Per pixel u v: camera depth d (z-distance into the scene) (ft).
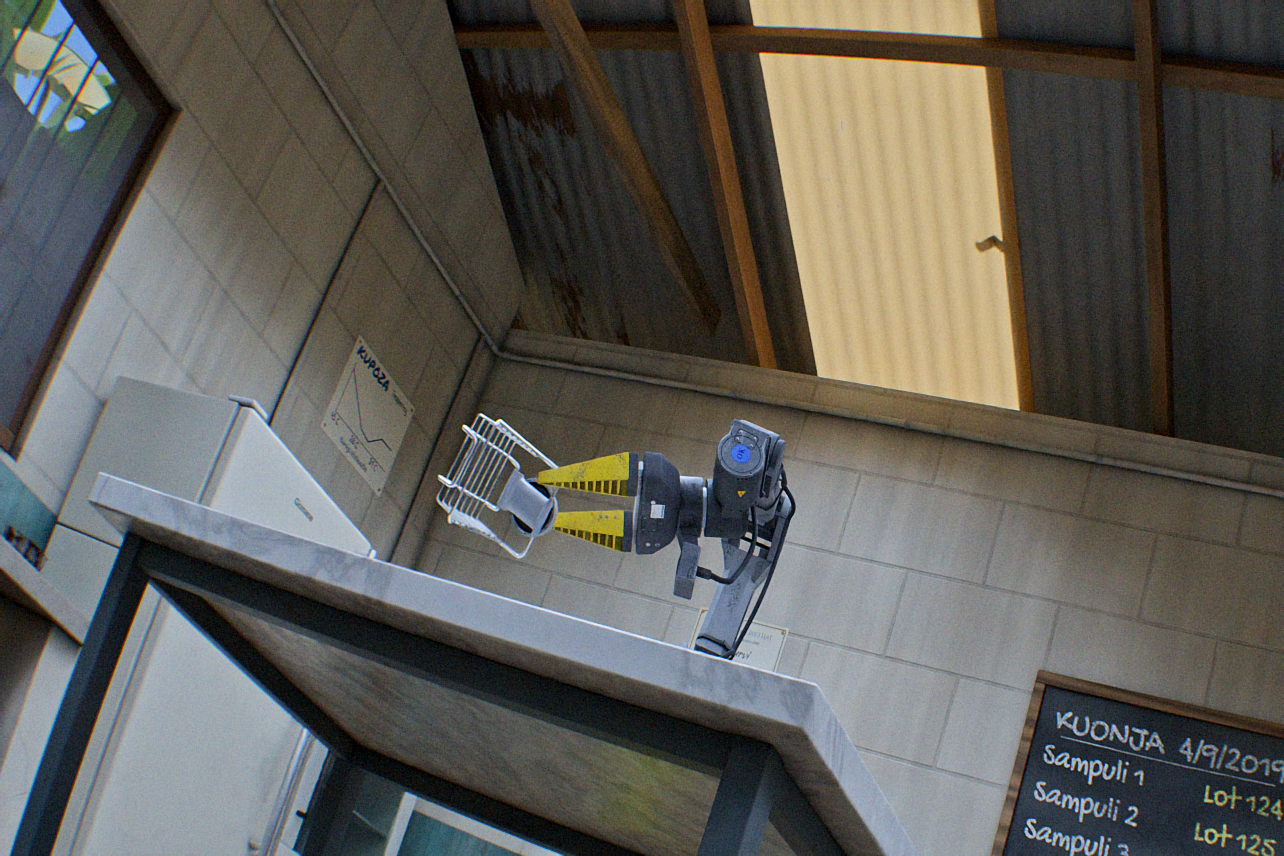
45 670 8.865
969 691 12.718
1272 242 12.262
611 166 15.183
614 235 15.782
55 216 10.489
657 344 16.464
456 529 15.395
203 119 11.730
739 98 13.962
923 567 13.393
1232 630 12.146
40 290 10.451
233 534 5.198
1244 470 12.746
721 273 15.418
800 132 13.858
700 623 13.898
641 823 5.874
